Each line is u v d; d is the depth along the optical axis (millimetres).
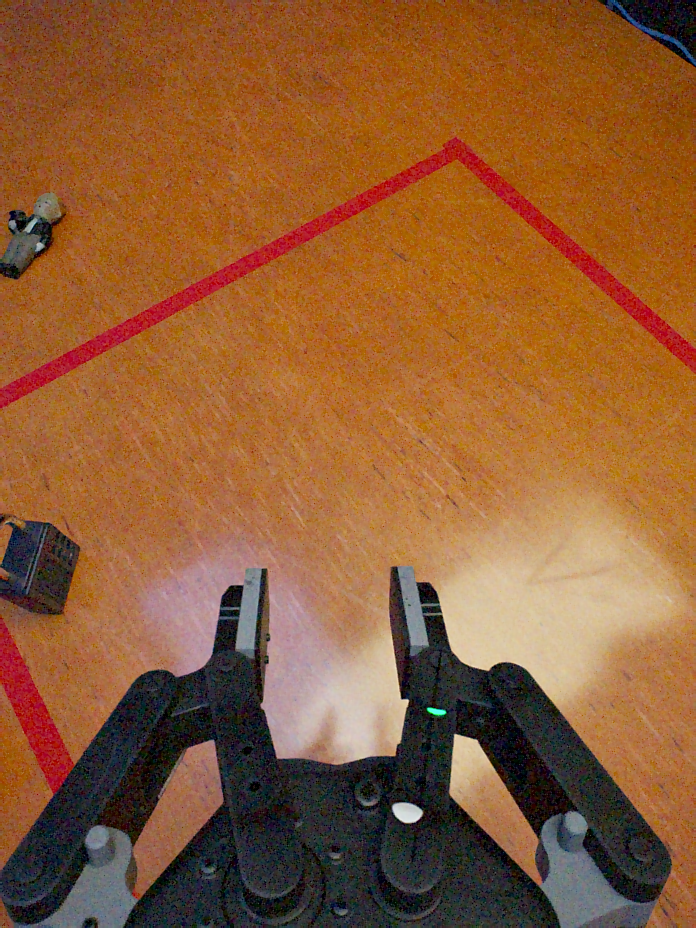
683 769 416
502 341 555
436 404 532
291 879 124
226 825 142
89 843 137
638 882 132
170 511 499
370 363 550
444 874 134
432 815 136
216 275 593
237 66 714
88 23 752
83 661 455
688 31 688
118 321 575
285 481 507
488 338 557
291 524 492
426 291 579
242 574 477
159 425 531
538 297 573
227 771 146
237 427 528
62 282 595
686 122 658
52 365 558
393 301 576
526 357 548
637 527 484
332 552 482
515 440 516
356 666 448
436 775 146
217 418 532
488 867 135
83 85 708
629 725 428
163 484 509
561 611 460
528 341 554
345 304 576
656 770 416
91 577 479
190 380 548
